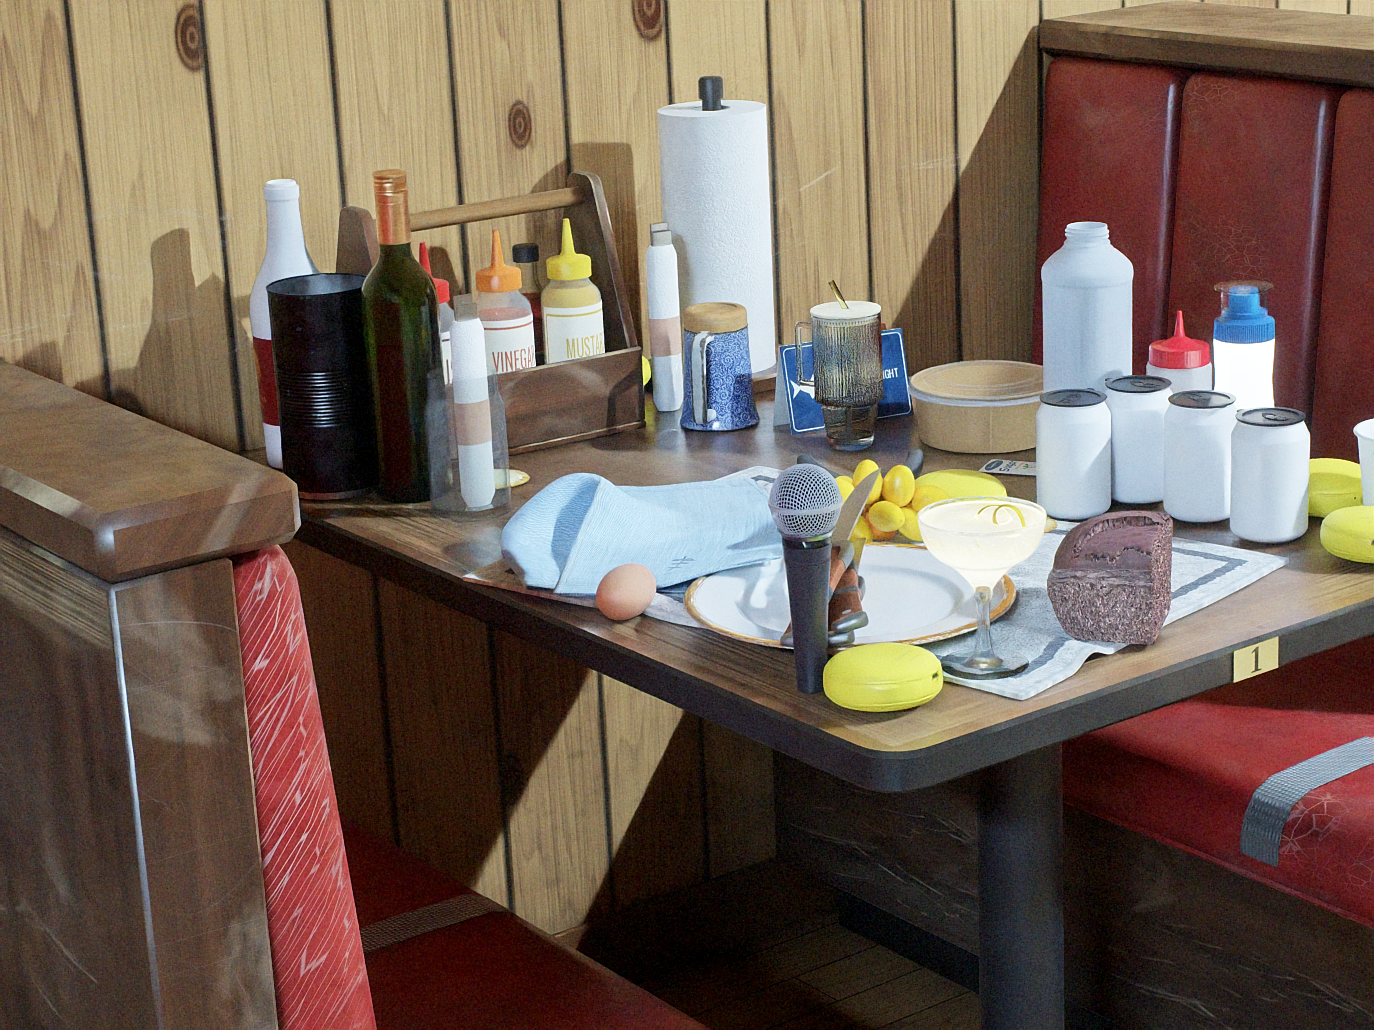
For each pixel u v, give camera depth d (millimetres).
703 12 3067
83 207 2679
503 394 2742
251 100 2761
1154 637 2133
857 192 3253
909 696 2005
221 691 1541
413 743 3040
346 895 1633
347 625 2958
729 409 2811
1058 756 2388
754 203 2928
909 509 2403
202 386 2795
